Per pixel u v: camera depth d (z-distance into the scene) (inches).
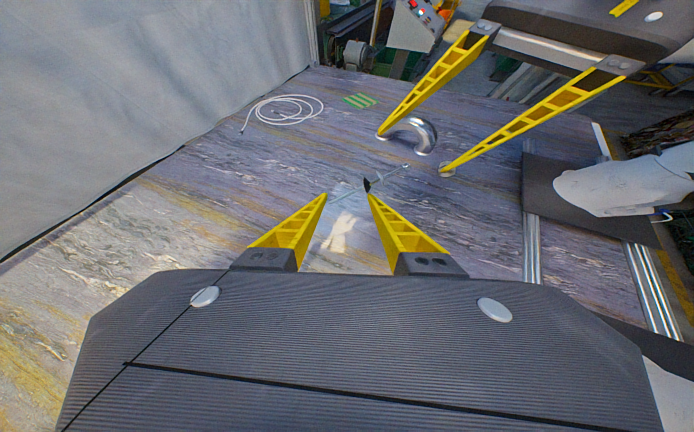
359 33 56.10
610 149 71.27
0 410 9.20
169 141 18.88
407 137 21.86
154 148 17.91
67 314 11.46
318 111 24.44
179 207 15.87
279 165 18.87
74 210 15.16
